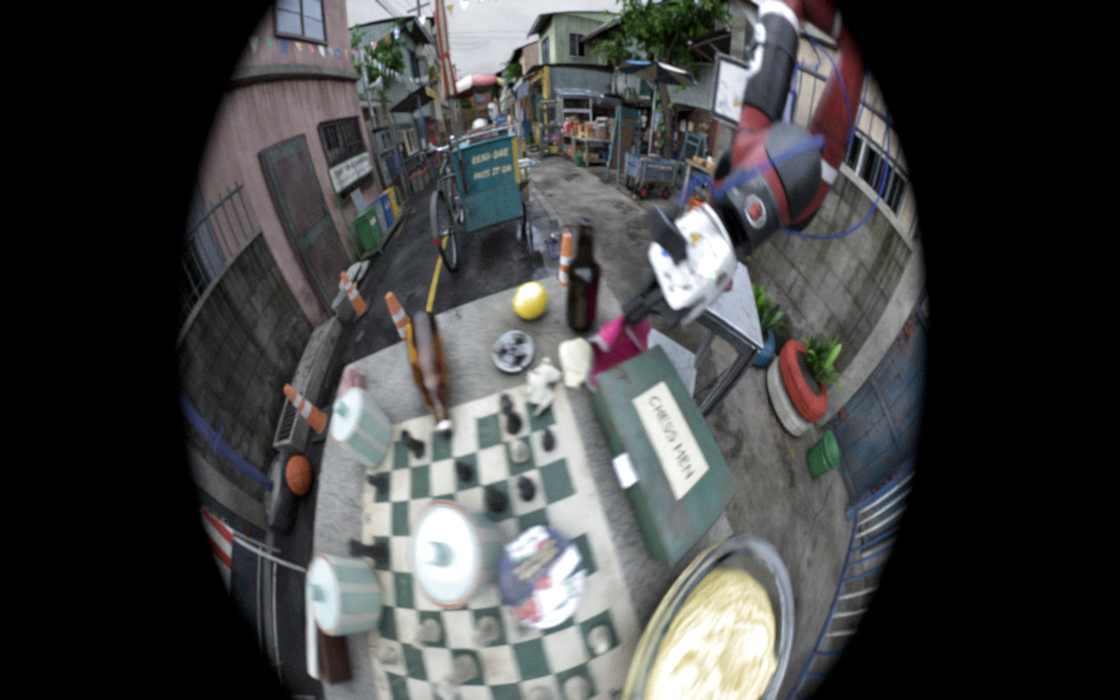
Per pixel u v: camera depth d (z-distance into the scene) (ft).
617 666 0.386
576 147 16.019
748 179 0.395
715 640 0.210
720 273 0.585
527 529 0.619
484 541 0.546
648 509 0.602
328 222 5.370
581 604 0.571
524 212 6.744
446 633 0.457
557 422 1.059
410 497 0.804
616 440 0.831
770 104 0.385
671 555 0.482
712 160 4.979
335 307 4.806
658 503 0.595
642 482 0.648
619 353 1.273
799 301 2.779
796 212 0.339
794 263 2.762
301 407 2.415
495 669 0.392
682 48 8.075
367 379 1.227
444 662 0.369
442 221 9.537
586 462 0.932
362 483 0.791
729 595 0.296
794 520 1.493
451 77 3.054
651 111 17.370
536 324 1.466
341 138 5.451
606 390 0.880
